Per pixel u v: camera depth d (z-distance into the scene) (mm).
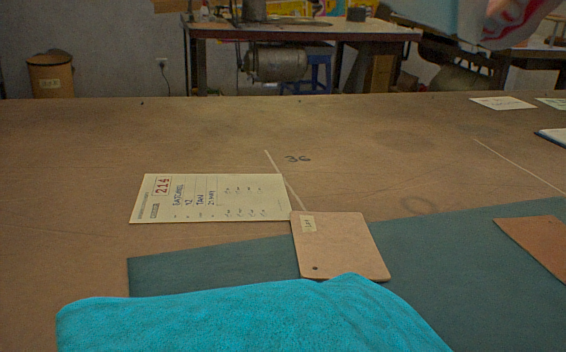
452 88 2560
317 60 3356
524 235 419
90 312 234
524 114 781
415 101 815
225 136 607
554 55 2148
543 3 183
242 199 451
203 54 2245
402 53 2969
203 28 2059
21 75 3187
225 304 243
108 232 389
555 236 421
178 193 454
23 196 434
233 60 3530
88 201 433
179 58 3418
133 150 546
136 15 3212
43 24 3082
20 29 3058
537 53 2117
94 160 515
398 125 691
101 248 368
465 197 488
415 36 2340
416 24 2797
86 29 3168
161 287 328
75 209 419
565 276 366
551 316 326
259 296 252
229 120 666
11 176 469
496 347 296
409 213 449
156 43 3329
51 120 619
